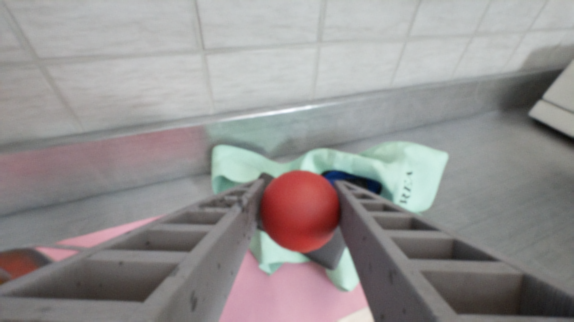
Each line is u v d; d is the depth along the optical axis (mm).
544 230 326
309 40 318
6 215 295
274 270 263
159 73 277
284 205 82
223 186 346
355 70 377
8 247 266
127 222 298
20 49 221
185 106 313
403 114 456
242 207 68
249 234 78
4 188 273
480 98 520
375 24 339
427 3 348
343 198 85
